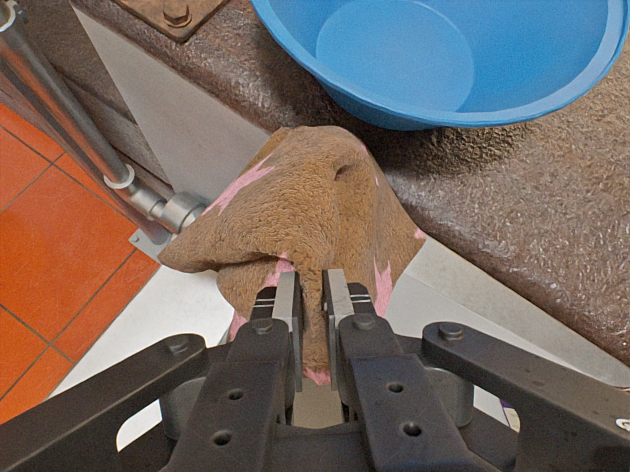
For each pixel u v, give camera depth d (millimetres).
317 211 141
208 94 300
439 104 287
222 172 428
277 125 284
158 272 244
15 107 976
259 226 136
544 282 257
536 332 254
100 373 78
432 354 84
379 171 250
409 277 253
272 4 222
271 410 58
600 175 284
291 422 90
